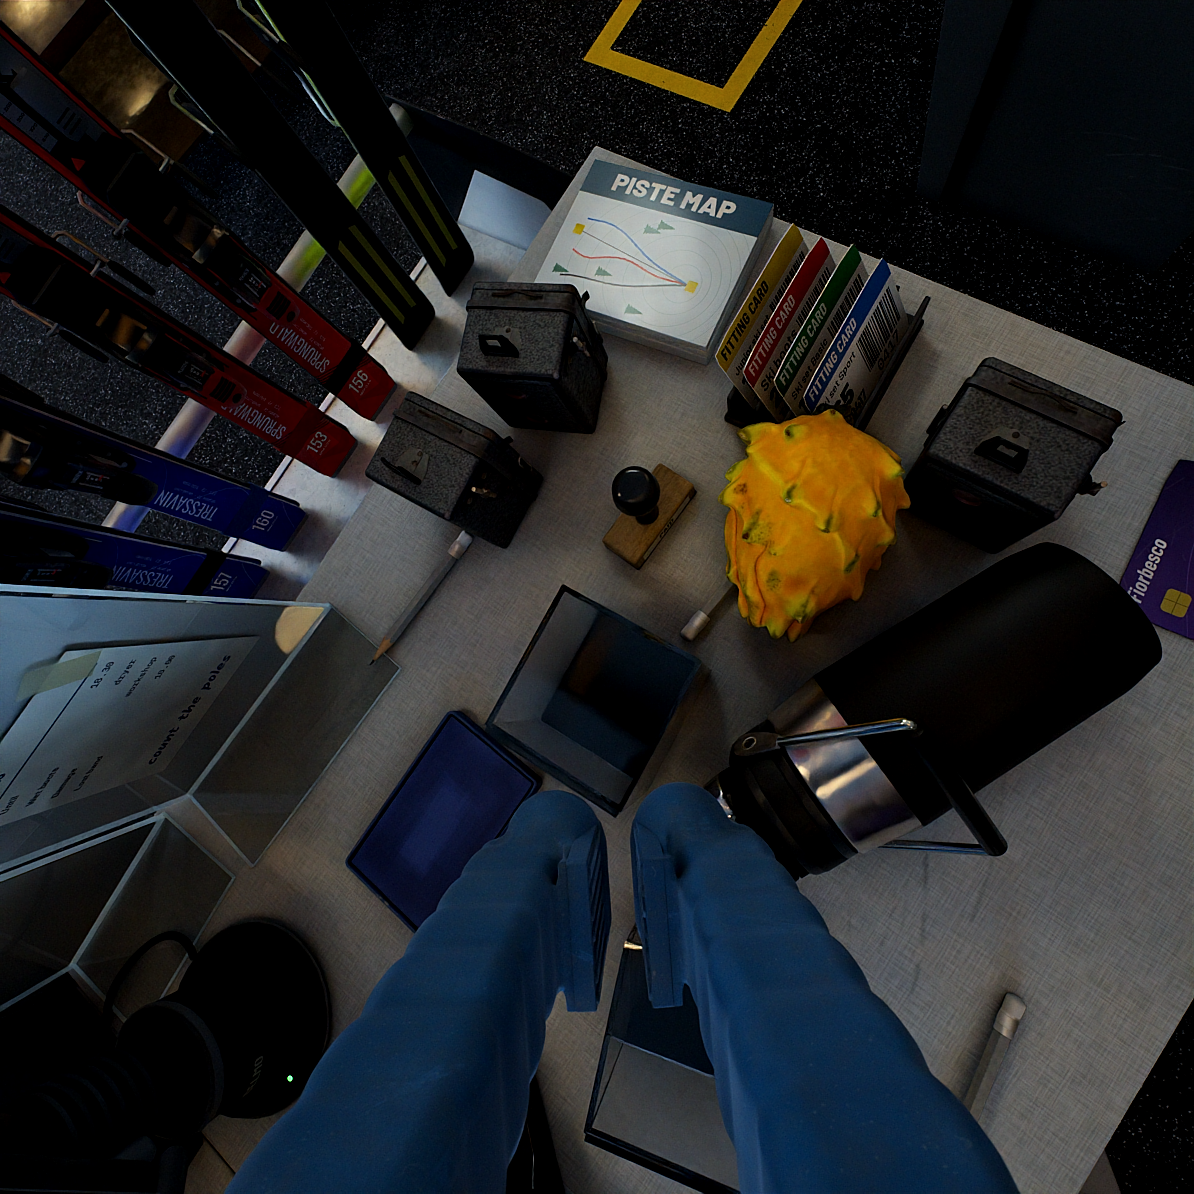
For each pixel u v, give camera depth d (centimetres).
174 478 95.7
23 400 74.6
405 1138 8.1
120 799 34.6
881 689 26.9
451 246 118.1
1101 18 85.4
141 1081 29.5
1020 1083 29.6
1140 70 87.9
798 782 27.4
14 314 175.5
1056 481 26.4
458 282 126.6
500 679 38.6
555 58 150.2
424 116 102.4
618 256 39.8
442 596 40.4
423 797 37.3
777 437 29.8
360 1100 8.9
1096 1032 29.3
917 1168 7.2
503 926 13.7
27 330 173.3
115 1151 27.6
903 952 31.5
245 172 165.8
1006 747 25.7
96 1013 40.5
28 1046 36.7
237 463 149.7
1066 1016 29.7
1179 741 30.6
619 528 37.2
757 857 16.5
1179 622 31.3
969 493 28.6
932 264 121.8
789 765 27.8
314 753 40.5
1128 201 104.2
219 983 35.6
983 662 25.6
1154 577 31.9
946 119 108.2
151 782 36.3
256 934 37.7
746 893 14.4
